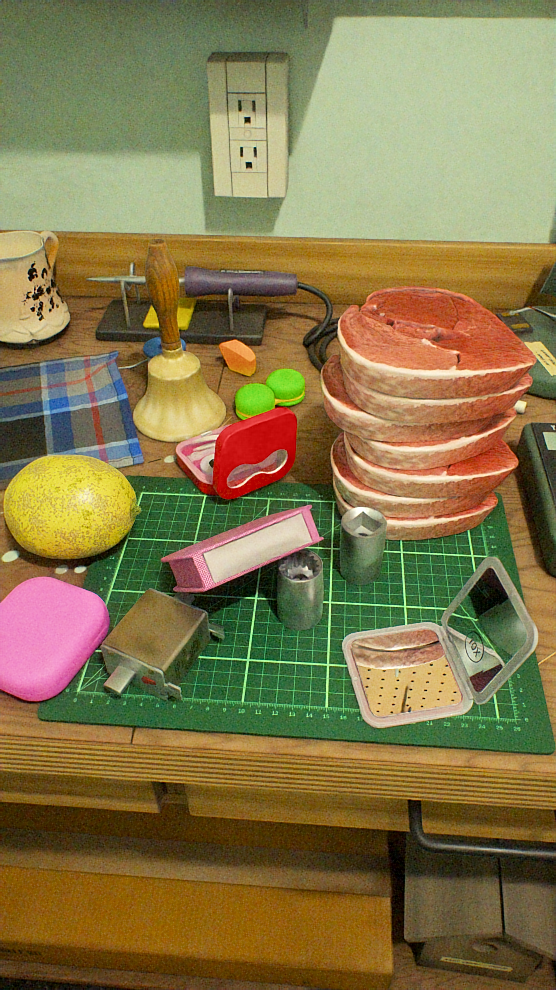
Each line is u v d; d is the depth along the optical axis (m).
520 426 0.641
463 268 0.768
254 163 0.690
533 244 0.753
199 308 0.778
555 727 0.427
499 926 0.792
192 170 0.738
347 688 0.444
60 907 0.927
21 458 0.610
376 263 0.772
